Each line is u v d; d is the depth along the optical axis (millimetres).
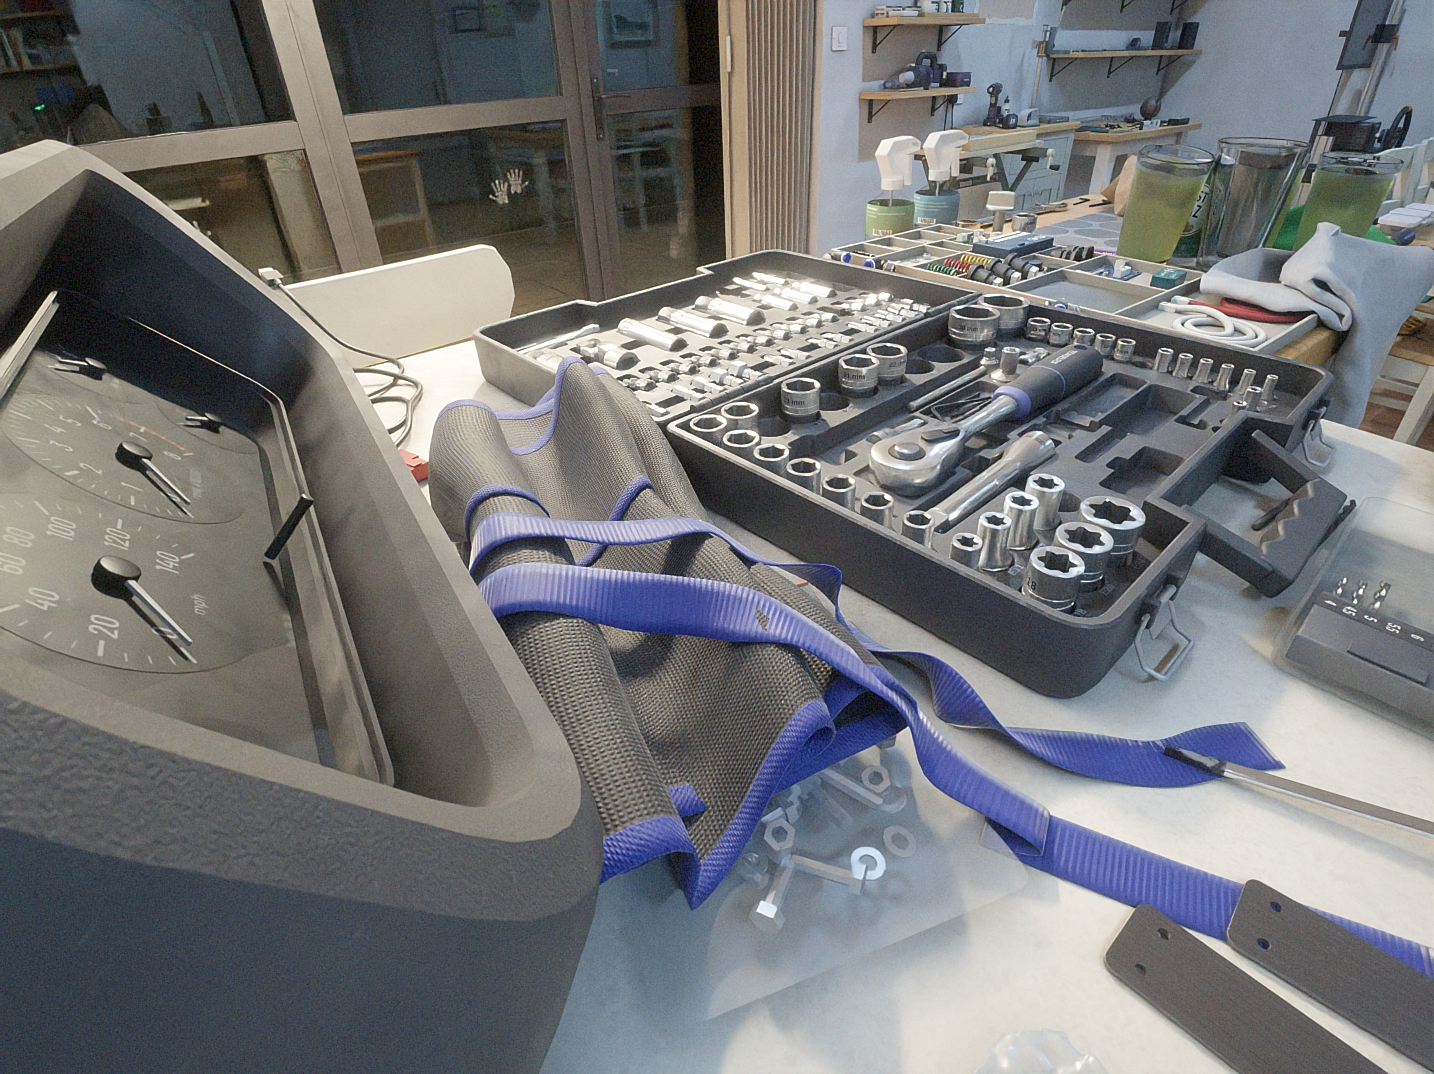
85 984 69
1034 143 3159
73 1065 70
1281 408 480
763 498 397
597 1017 212
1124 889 236
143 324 382
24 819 66
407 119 2372
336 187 2320
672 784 248
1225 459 433
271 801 89
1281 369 501
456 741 192
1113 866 243
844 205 3422
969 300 629
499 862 117
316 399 395
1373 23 3523
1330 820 253
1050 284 819
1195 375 524
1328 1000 202
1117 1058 196
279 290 684
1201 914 228
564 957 130
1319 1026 197
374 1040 96
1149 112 4258
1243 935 219
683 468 445
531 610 263
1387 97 3824
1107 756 280
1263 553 344
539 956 121
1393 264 742
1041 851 241
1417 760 271
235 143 2107
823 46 2966
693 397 527
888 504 357
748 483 401
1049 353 579
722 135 3016
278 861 85
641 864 234
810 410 484
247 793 87
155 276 381
